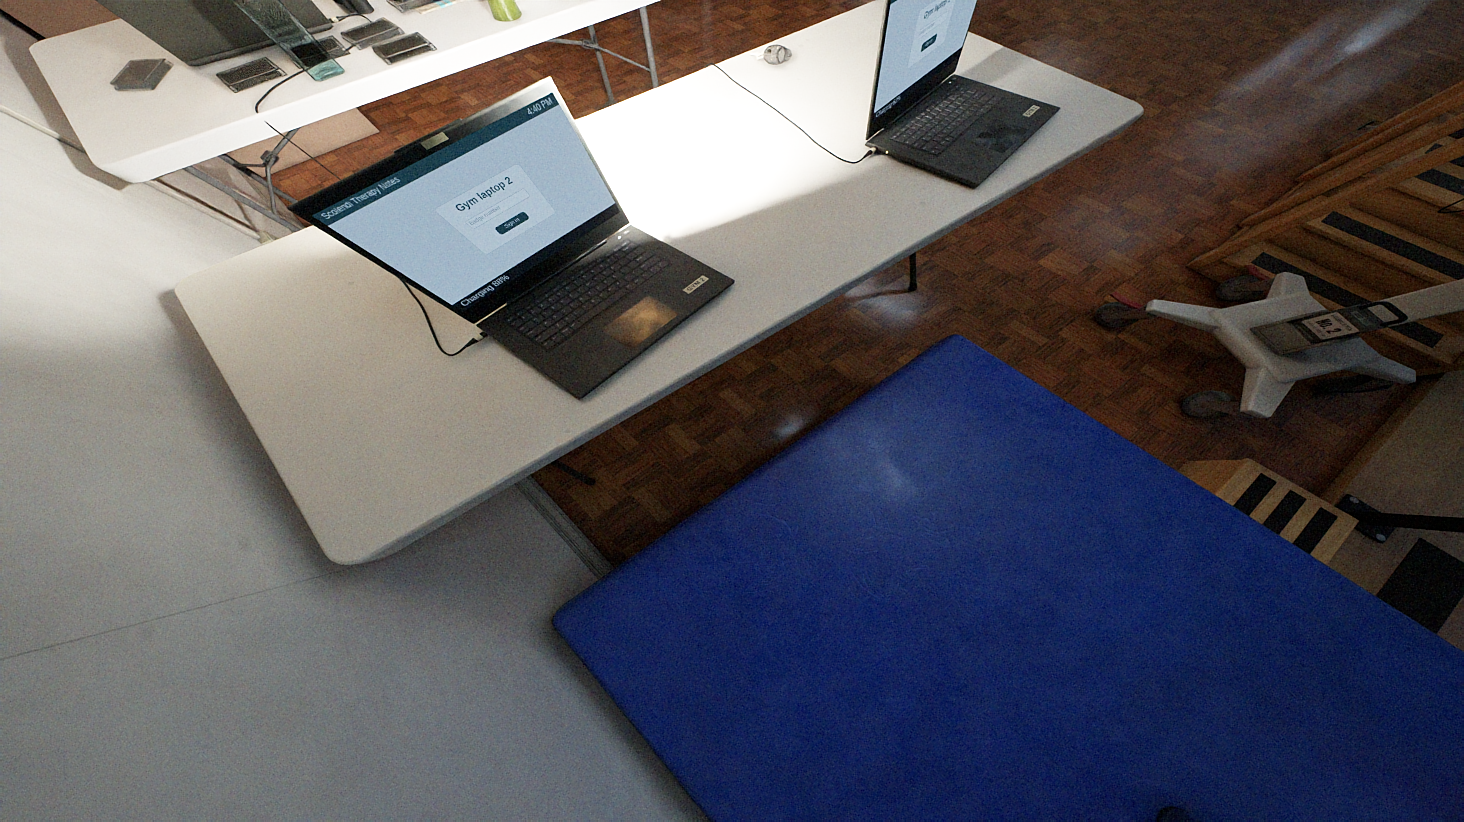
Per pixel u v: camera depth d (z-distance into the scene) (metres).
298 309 0.607
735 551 0.700
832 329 1.386
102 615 0.308
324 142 1.763
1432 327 1.235
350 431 0.527
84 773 0.246
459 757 0.414
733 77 0.815
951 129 0.716
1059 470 0.745
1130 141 1.731
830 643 0.642
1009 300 1.419
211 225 1.016
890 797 0.568
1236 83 1.873
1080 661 0.627
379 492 0.495
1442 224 1.218
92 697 0.272
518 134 0.446
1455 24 2.025
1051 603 0.659
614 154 0.730
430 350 0.574
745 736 0.599
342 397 0.547
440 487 0.496
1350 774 0.568
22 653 0.266
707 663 0.636
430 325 0.587
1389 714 0.594
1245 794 0.562
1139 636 0.638
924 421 0.788
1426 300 0.937
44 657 0.271
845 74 0.812
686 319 0.587
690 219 0.664
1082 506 0.719
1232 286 1.359
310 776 0.320
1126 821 0.553
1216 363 1.307
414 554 0.602
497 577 0.704
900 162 0.708
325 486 0.499
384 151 1.796
